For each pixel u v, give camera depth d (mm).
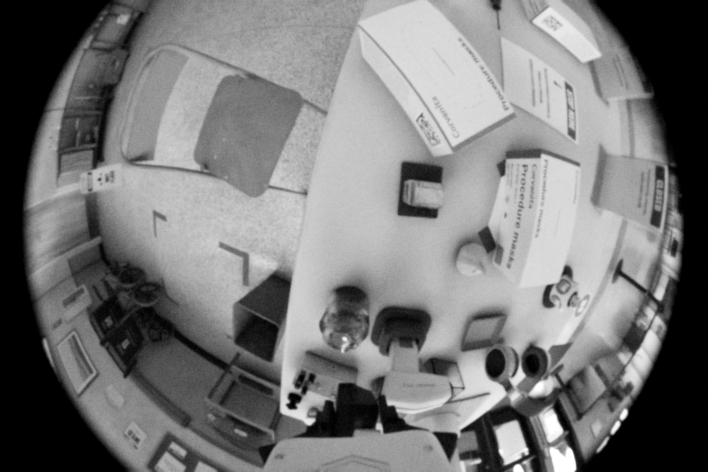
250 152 571
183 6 639
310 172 1021
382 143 266
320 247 316
